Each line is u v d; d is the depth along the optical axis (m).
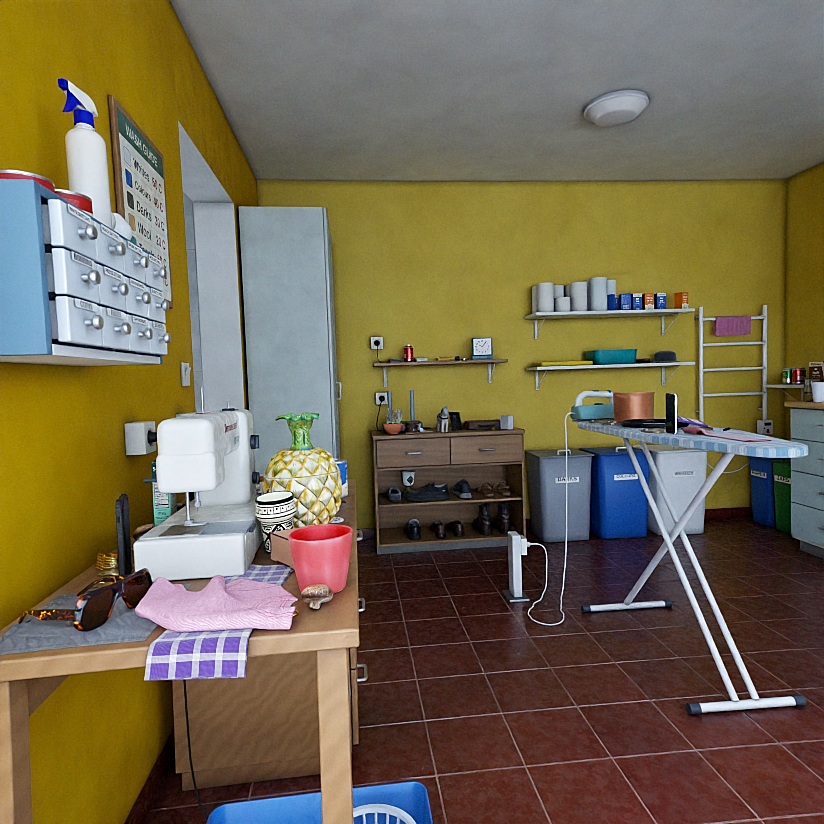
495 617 2.643
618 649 2.312
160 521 1.363
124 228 1.227
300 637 0.805
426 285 3.959
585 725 1.827
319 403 3.146
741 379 4.245
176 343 1.913
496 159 3.576
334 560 0.933
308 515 1.249
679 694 1.989
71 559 1.173
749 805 1.494
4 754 0.783
